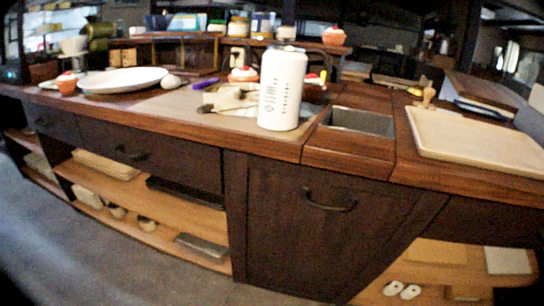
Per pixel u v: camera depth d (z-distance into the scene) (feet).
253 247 2.280
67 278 2.532
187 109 1.747
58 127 2.349
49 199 4.027
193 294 2.814
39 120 2.395
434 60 8.367
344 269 2.080
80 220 3.727
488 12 10.621
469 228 1.408
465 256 2.152
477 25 6.533
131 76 2.501
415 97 2.493
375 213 1.616
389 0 16.715
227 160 1.722
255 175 1.752
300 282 2.455
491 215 1.301
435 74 8.559
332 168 1.403
